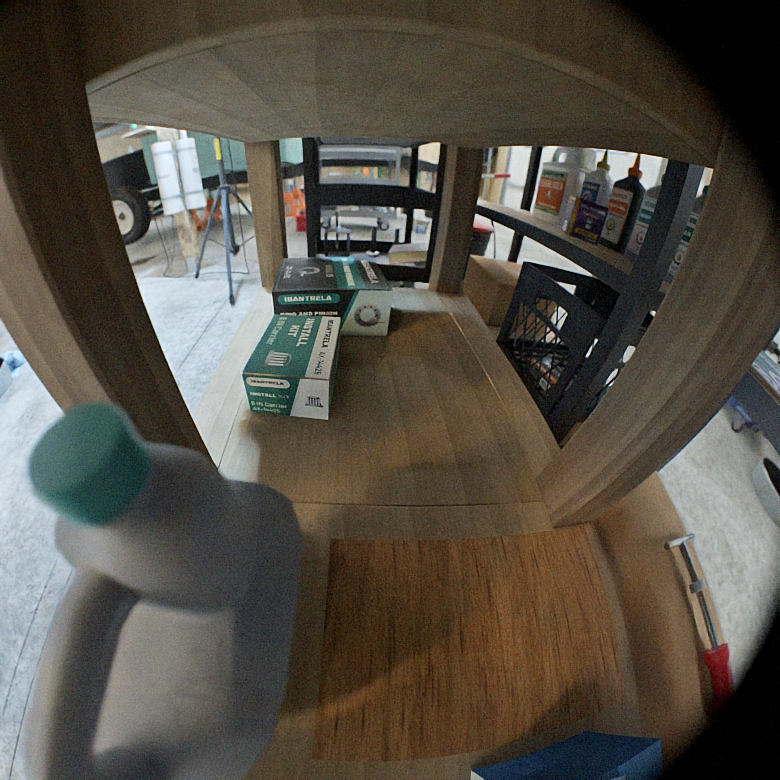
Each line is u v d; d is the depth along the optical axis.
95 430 0.083
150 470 0.100
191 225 1.576
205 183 2.715
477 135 0.361
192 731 0.081
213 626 0.116
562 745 0.108
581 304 0.396
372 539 0.335
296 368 0.445
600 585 0.229
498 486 0.367
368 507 0.368
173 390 0.294
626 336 0.284
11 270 0.122
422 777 0.132
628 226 0.362
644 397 0.179
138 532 0.090
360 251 1.429
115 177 2.456
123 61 0.093
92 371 0.181
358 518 0.358
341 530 0.347
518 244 0.988
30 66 0.056
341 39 0.104
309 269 0.701
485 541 0.311
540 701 0.158
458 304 0.798
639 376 0.185
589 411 0.495
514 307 0.633
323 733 0.179
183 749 0.074
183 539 0.095
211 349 1.036
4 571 0.431
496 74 0.114
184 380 0.912
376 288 0.593
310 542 0.338
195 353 1.026
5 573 0.429
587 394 0.376
